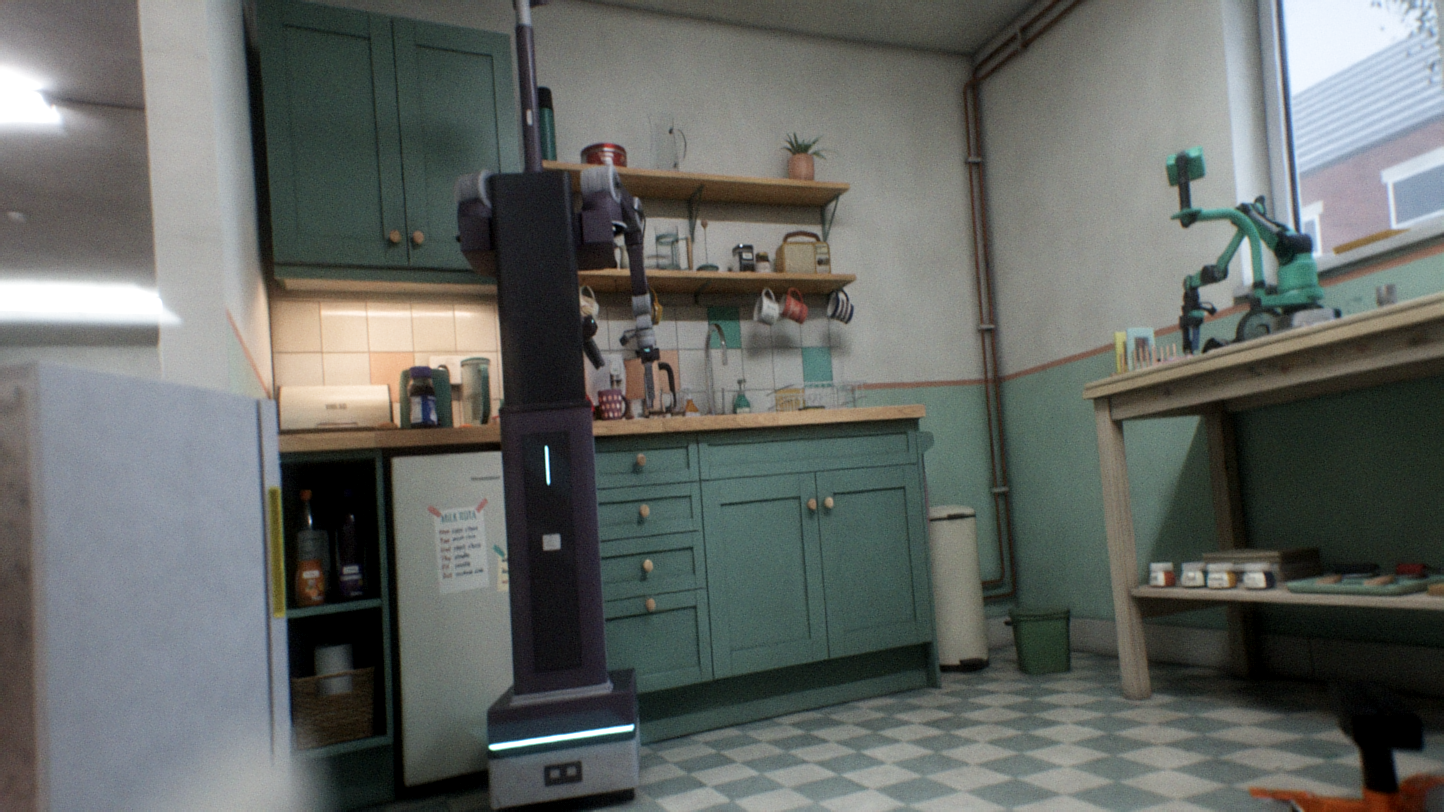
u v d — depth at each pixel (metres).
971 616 3.800
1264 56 3.349
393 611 3.036
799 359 3.983
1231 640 3.254
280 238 2.898
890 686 3.454
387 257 3.020
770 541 3.232
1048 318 4.101
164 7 1.992
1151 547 3.644
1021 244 4.244
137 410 1.464
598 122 3.696
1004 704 3.104
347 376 3.230
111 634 1.389
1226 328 3.314
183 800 1.488
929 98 4.394
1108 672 3.495
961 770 2.386
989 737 2.691
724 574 3.140
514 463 2.415
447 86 3.153
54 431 1.333
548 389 2.449
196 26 2.012
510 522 2.407
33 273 8.350
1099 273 3.827
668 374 3.375
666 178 3.576
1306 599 2.495
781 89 4.061
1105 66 3.772
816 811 2.165
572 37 3.680
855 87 4.224
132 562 1.432
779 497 3.252
